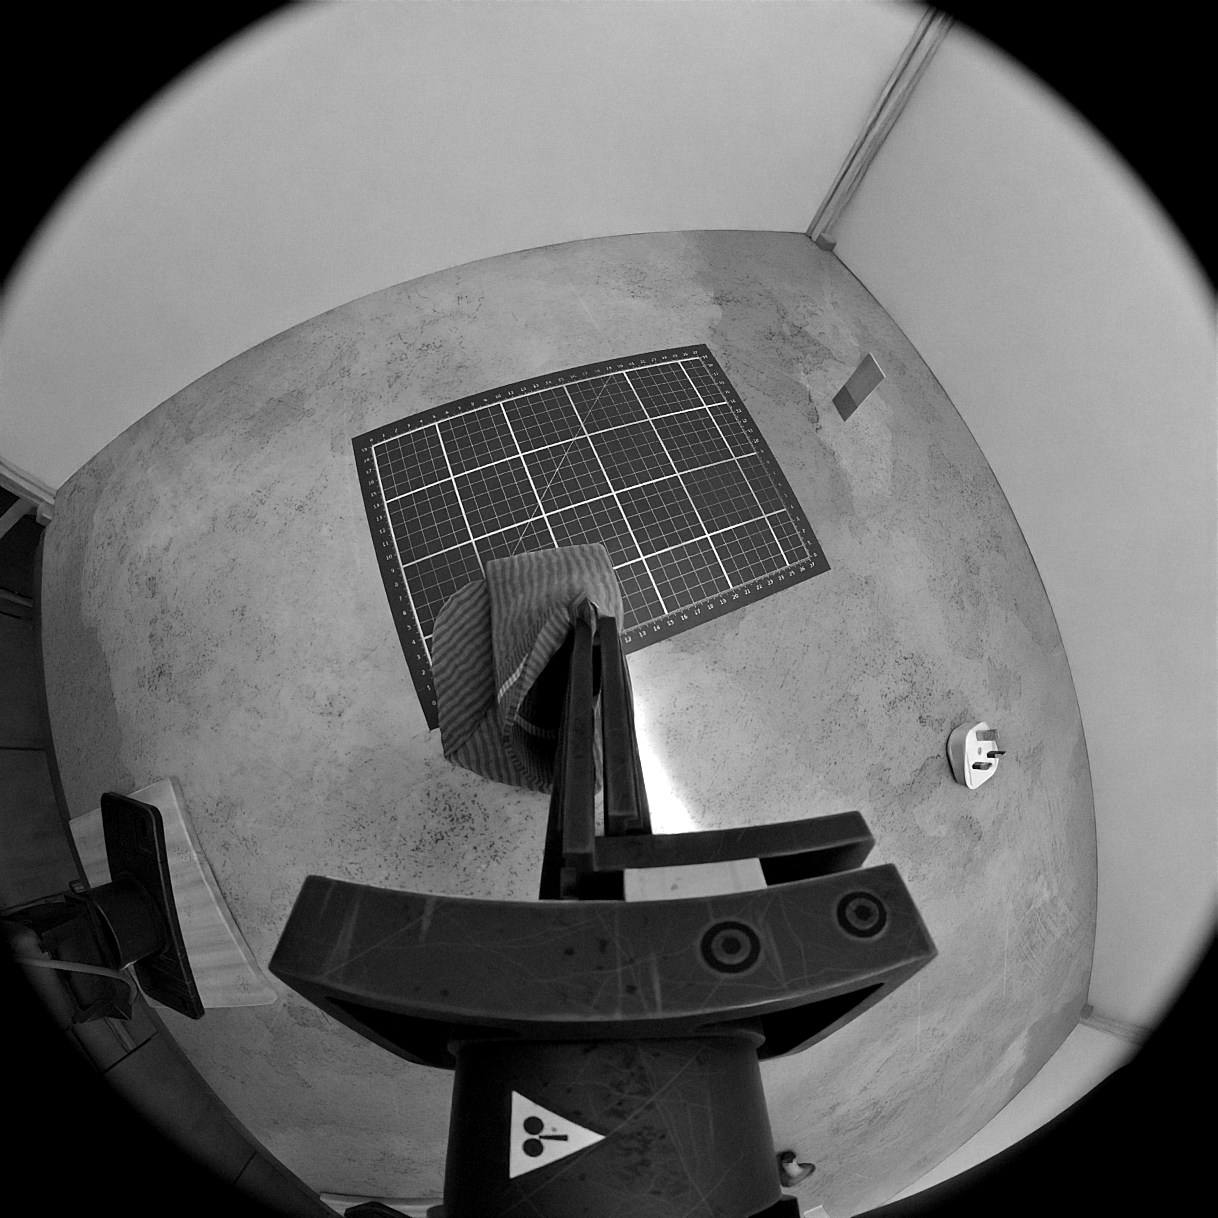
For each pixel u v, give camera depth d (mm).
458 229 302
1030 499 344
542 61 163
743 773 280
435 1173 168
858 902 53
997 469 372
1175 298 92
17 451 163
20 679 531
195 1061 155
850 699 300
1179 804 188
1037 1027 246
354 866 236
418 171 228
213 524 266
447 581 280
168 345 234
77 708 213
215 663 248
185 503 266
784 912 54
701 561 304
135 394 246
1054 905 285
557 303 343
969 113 150
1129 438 205
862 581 321
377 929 50
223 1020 180
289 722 249
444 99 173
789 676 298
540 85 185
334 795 244
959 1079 228
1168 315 109
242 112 101
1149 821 229
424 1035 72
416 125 186
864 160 292
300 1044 191
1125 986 191
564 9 118
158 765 223
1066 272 186
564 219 335
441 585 279
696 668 291
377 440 294
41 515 218
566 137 243
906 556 333
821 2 100
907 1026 245
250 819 230
